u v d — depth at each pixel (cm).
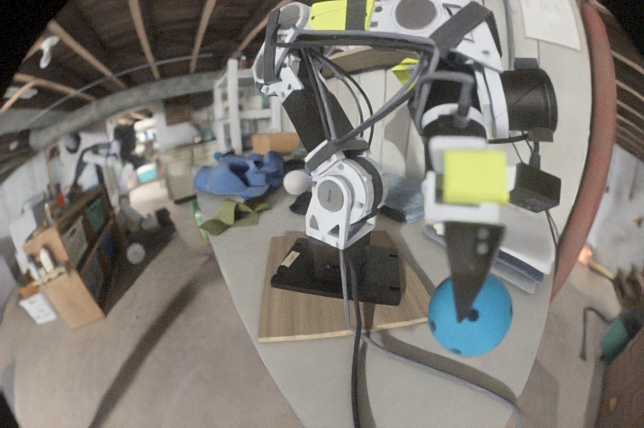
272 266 33.9
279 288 29.6
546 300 26.8
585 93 20.0
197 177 65.9
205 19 65.6
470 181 8.0
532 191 11.2
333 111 23.4
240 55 139.5
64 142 129.2
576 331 96.1
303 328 24.1
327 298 28.4
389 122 82.0
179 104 235.2
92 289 102.6
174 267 166.0
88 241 115.6
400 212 50.7
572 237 38.1
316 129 21.7
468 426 13.8
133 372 79.0
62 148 138.9
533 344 20.2
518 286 29.6
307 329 24.0
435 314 14.2
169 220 206.4
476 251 10.1
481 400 15.9
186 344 104.8
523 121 10.7
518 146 45.9
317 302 27.7
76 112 86.1
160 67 138.0
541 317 23.9
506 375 17.6
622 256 122.9
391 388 18.6
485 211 9.6
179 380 84.4
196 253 185.9
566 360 79.8
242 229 46.3
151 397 70.8
